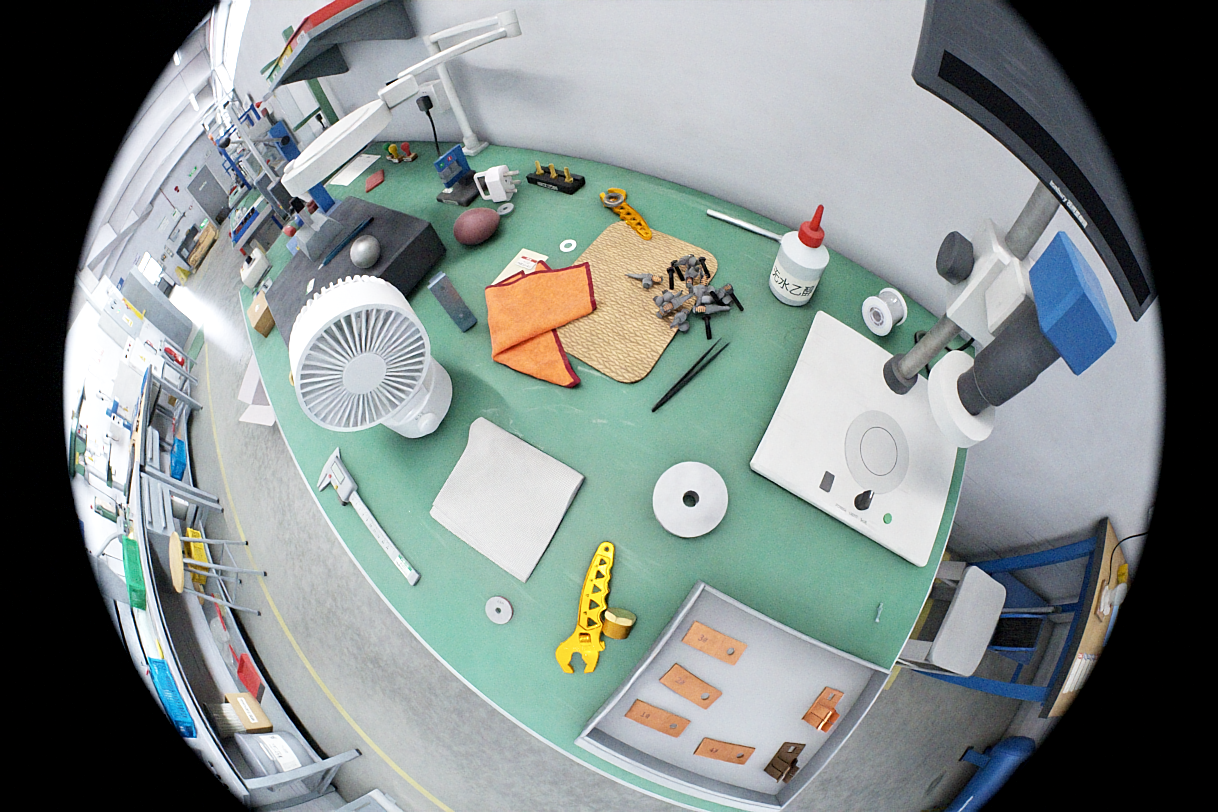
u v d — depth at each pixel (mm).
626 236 497
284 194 379
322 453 418
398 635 981
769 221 494
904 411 333
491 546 346
